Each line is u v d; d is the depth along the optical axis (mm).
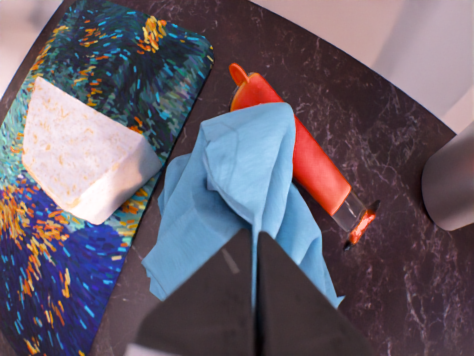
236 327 57
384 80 267
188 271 196
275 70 272
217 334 54
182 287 66
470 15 153
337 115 257
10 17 253
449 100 226
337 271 218
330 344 54
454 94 217
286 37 284
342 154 246
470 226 220
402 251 219
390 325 202
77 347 201
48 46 297
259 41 283
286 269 81
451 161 182
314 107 259
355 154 245
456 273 209
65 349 200
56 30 304
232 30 288
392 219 227
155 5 305
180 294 64
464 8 154
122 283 221
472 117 217
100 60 283
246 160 171
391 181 237
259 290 77
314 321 61
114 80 273
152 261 206
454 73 201
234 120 186
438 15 176
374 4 211
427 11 181
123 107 263
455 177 176
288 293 70
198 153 226
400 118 254
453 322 196
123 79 273
